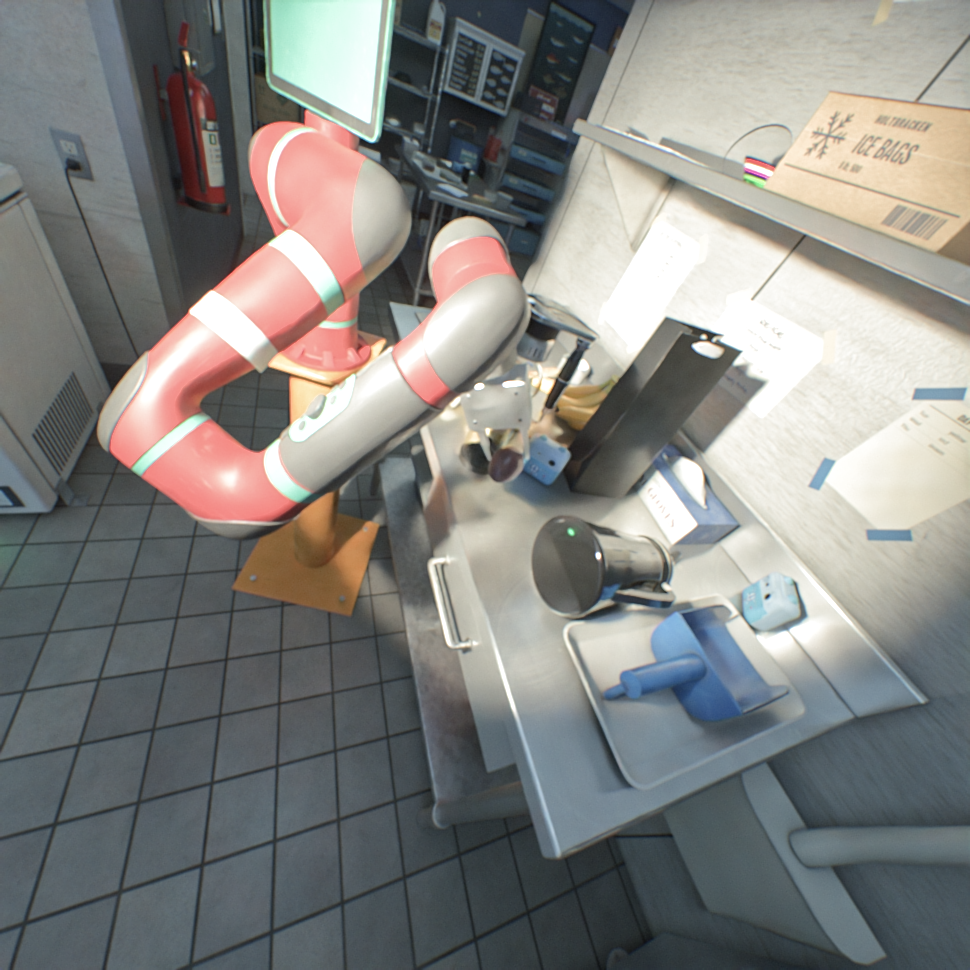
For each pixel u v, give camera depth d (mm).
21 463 1121
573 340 1303
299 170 506
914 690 580
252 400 1961
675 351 606
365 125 540
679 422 710
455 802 795
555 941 978
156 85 1292
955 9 558
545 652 553
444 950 914
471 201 2620
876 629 634
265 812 981
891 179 450
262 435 1824
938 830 533
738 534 811
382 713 1203
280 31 556
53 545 1249
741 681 607
